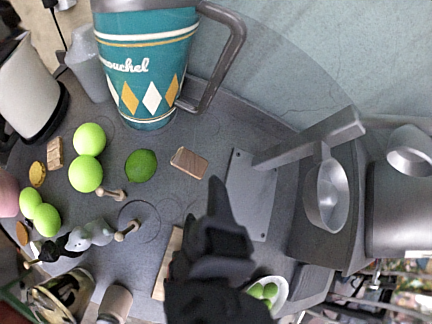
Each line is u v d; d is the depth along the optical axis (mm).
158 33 92
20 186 156
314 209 123
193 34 123
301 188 354
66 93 223
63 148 221
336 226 129
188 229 153
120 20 67
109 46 91
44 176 191
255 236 293
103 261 204
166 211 263
